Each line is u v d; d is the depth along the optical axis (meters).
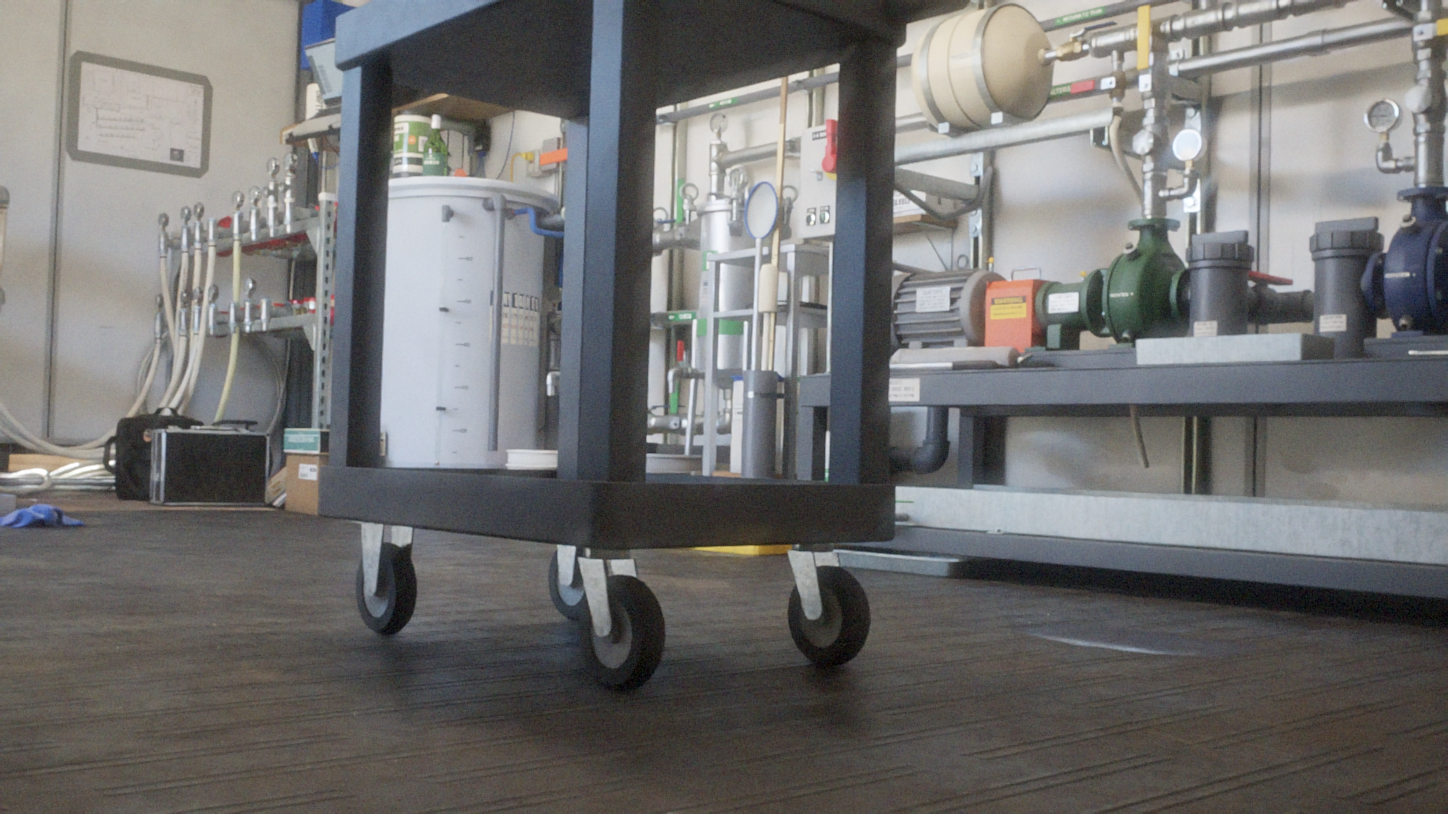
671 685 1.582
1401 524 2.448
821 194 3.406
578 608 2.119
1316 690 1.664
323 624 2.020
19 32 6.245
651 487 1.499
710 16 1.683
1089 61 3.742
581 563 1.568
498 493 1.610
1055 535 2.977
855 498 1.706
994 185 3.959
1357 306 2.725
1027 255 3.867
